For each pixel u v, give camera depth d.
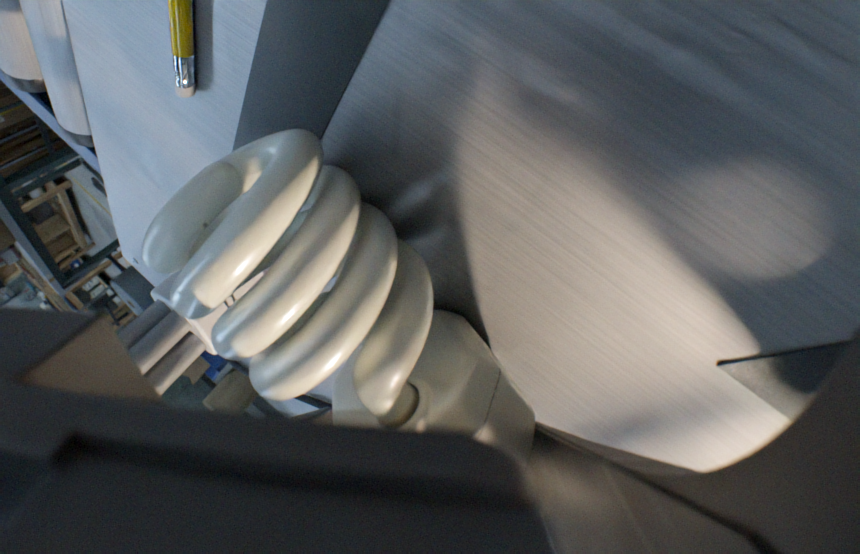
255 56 0.110
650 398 0.095
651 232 0.073
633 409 0.101
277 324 0.077
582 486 0.070
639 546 0.052
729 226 0.064
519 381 0.124
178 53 0.120
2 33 0.246
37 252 1.864
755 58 0.051
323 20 0.090
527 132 0.077
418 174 0.100
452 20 0.073
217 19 0.111
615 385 0.100
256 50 0.109
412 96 0.088
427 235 0.111
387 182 0.108
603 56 0.062
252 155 0.104
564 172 0.077
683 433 0.095
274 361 0.083
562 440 0.080
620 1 0.057
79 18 0.160
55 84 0.228
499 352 0.121
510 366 0.122
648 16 0.056
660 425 0.098
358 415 0.102
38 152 2.623
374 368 0.081
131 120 0.186
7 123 2.261
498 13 0.068
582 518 0.070
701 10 0.052
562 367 0.108
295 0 0.091
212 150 0.156
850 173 0.051
